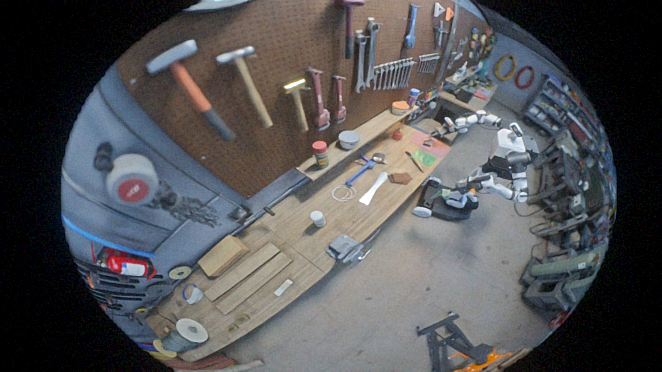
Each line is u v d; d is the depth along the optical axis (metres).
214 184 0.694
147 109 0.283
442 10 0.510
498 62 2.486
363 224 1.137
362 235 1.102
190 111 0.390
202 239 0.864
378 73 0.845
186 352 0.587
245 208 0.978
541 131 3.029
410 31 0.628
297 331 1.461
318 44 0.477
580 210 1.112
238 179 0.752
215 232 0.918
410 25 0.586
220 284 0.908
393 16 0.492
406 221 2.063
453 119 2.416
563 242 1.708
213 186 0.697
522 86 2.560
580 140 1.905
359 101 0.952
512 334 1.115
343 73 0.688
